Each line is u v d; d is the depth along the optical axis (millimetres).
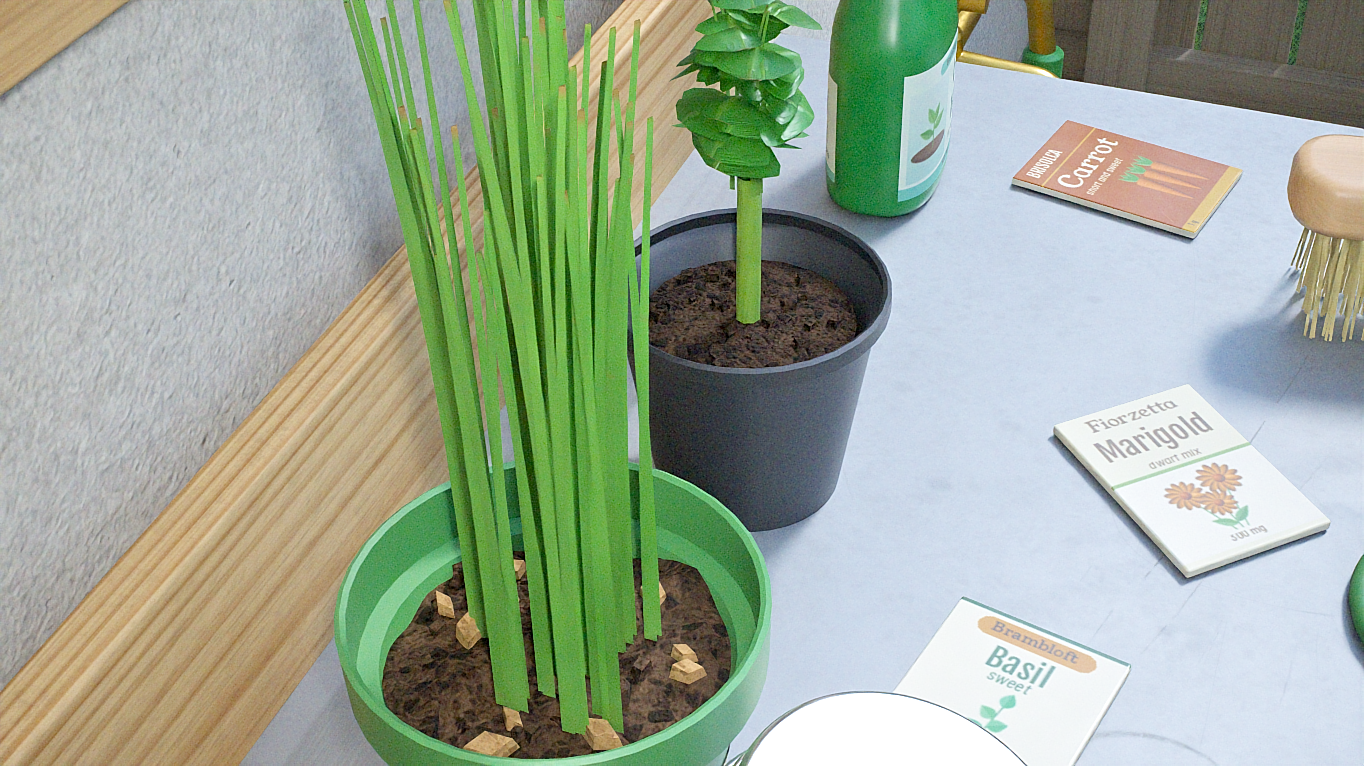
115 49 533
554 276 409
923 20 765
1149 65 2041
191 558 529
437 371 451
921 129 790
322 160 658
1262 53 2028
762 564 494
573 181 368
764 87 579
